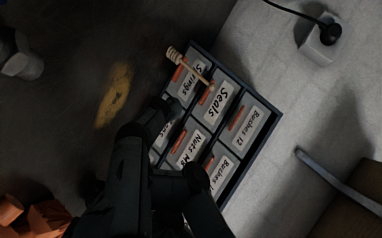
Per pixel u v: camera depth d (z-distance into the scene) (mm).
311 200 462
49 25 142
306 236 464
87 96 212
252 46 499
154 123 101
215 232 77
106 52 203
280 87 482
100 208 57
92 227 50
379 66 433
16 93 147
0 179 175
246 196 499
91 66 195
